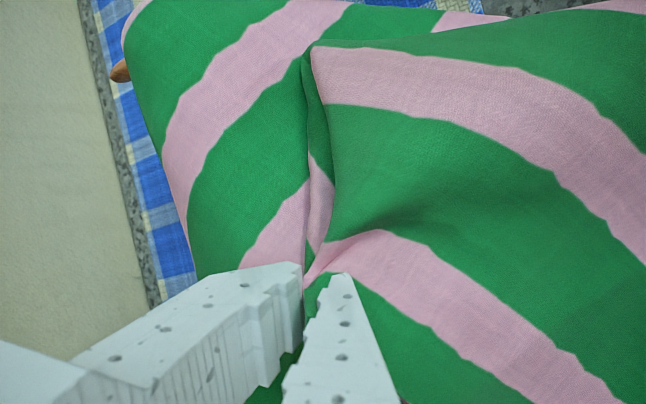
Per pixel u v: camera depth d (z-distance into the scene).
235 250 0.145
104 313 0.267
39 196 0.254
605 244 0.137
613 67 0.113
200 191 0.149
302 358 0.084
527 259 0.131
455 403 0.132
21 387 0.065
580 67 0.112
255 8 0.152
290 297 0.111
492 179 0.113
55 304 0.248
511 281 0.132
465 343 0.128
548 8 0.169
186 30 0.142
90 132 0.284
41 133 0.262
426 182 0.109
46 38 0.276
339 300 0.102
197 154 0.146
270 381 0.108
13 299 0.233
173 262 0.265
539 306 0.138
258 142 0.144
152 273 0.277
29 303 0.238
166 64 0.143
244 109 0.144
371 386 0.077
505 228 0.125
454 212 0.118
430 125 0.109
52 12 0.283
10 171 0.245
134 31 0.146
